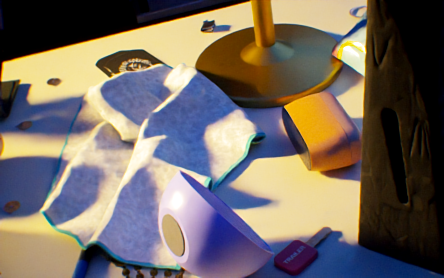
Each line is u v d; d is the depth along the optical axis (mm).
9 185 788
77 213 731
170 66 929
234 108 818
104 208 730
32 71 973
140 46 990
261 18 862
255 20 867
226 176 752
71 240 709
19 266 690
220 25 1009
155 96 850
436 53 541
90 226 706
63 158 804
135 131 797
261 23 866
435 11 531
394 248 634
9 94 919
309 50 894
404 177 603
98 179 755
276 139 794
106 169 762
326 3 1021
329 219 689
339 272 637
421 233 611
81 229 702
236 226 599
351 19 978
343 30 958
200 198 587
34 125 872
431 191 585
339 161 723
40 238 717
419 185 588
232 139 781
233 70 880
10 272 685
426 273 624
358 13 988
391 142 588
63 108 894
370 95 568
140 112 837
